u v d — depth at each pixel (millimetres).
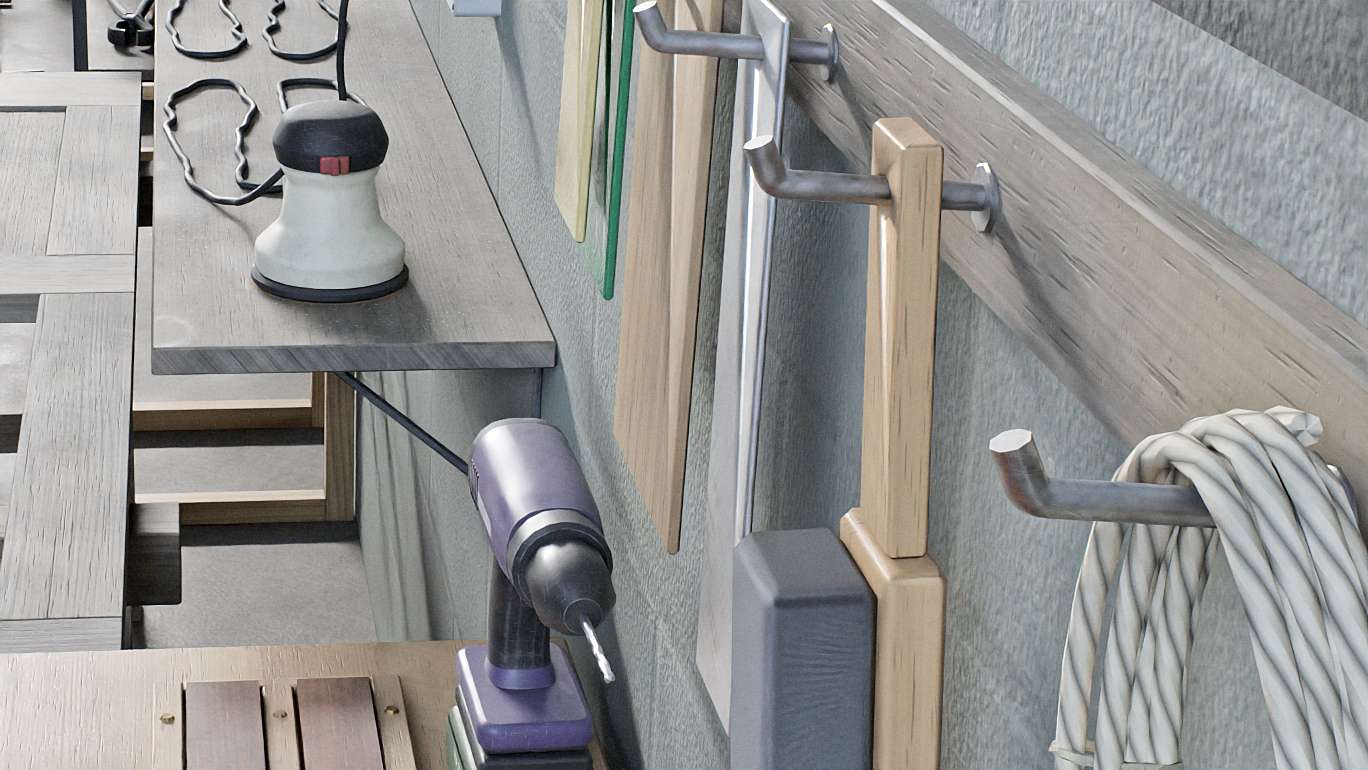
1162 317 668
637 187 1236
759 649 834
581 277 1725
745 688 861
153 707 1563
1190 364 651
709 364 1314
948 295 907
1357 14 598
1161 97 712
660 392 1177
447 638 2638
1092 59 764
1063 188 740
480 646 1500
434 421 2737
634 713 1551
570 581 1276
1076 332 731
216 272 1973
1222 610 678
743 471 1024
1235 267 633
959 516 899
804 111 1038
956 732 908
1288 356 595
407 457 3070
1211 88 679
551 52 1847
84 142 3195
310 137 1883
